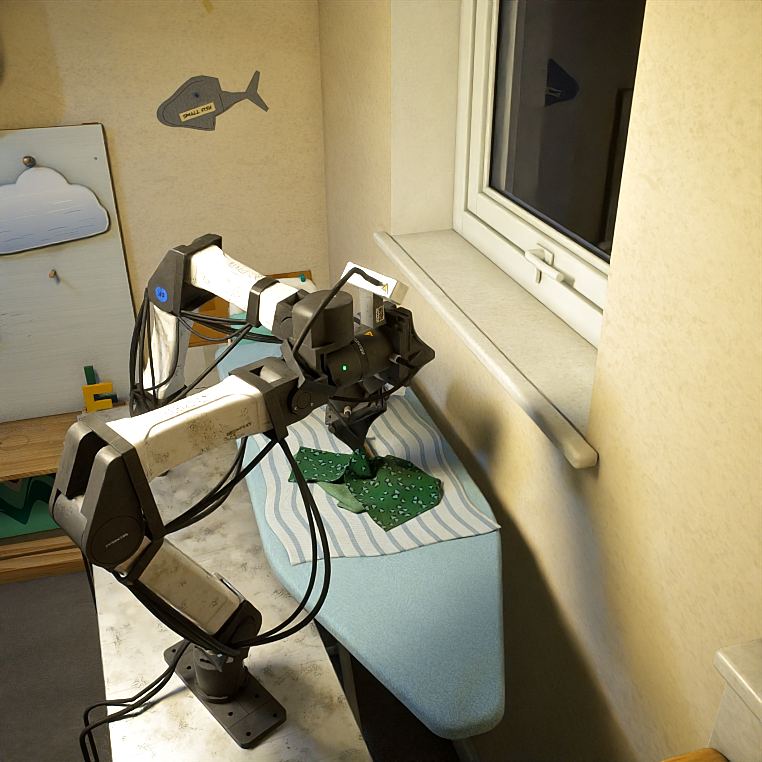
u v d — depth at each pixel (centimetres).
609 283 98.4
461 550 122.7
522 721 149.6
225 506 139.7
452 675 101.9
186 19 213.2
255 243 247.4
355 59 192.6
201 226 240.2
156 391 144.2
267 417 89.6
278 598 120.1
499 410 138.1
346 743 98.3
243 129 230.6
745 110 72.2
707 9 75.0
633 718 108.6
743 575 82.0
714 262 79.3
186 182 232.9
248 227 244.5
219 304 251.6
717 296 79.6
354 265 99.3
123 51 212.5
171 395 148.3
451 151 180.0
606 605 111.3
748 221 73.9
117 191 228.6
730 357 79.1
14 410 247.1
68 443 81.4
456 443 162.6
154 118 222.4
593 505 110.6
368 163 195.0
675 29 79.8
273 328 122.6
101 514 77.4
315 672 107.9
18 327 235.5
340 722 101.0
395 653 105.2
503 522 144.0
